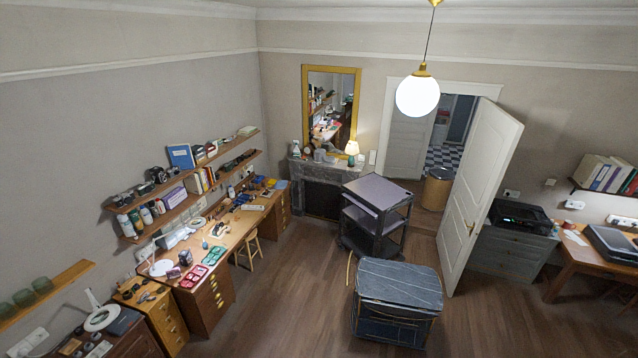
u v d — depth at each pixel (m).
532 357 2.461
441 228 3.592
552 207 3.116
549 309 2.892
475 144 2.776
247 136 3.221
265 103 3.728
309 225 4.036
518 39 2.490
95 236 1.909
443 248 3.386
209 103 2.748
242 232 2.745
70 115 1.639
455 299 2.976
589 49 2.362
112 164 1.931
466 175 2.921
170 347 2.314
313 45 3.133
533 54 2.506
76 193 1.746
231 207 3.050
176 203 2.444
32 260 1.589
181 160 2.396
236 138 3.156
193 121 2.587
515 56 2.558
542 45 2.454
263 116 3.815
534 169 2.983
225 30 2.778
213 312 2.490
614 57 2.333
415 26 2.709
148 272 2.283
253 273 3.230
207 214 3.000
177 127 2.419
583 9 2.180
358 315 2.386
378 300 2.208
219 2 2.489
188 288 2.153
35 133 1.499
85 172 1.774
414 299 2.204
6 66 1.347
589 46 2.352
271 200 3.262
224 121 3.024
